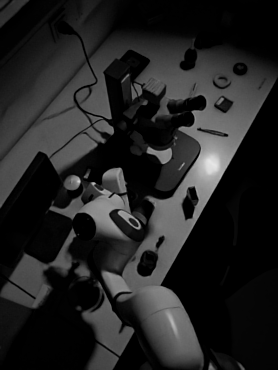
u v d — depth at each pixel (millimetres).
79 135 1303
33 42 1011
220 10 1558
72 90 1390
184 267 1375
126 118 1063
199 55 1452
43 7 1018
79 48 1365
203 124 1311
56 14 1039
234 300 1758
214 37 1482
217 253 1396
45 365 989
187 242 1416
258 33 1496
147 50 1469
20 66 1012
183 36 1498
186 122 893
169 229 1145
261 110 2170
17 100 1188
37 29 1002
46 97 1330
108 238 807
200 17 1543
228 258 1397
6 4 548
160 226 1150
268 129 2142
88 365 987
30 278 1090
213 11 1557
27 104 1248
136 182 1218
